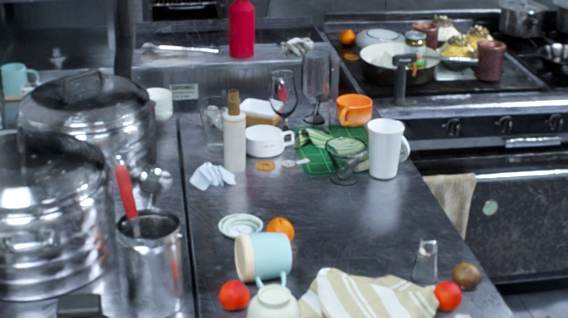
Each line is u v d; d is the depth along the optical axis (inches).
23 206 57.26
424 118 100.86
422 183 79.06
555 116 105.60
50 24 120.83
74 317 56.60
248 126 90.69
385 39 115.26
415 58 97.91
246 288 60.08
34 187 58.20
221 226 69.62
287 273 63.25
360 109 88.65
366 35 116.62
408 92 104.64
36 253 58.64
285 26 110.95
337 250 67.92
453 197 104.48
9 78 98.56
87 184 60.32
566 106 103.18
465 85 107.22
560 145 108.86
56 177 59.41
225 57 95.88
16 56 109.01
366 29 128.04
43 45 113.36
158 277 57.38
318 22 131.31
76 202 59.55
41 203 57.70
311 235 70.02
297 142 86.31
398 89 99.22
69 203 59.12
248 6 93.30
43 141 64.32
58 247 59.31
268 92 96.78
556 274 116.07
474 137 105.50
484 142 106.03
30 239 58.02
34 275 59.32
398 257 67.08
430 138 104.45
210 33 110.78
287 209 74.03
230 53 95.74
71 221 59.26
